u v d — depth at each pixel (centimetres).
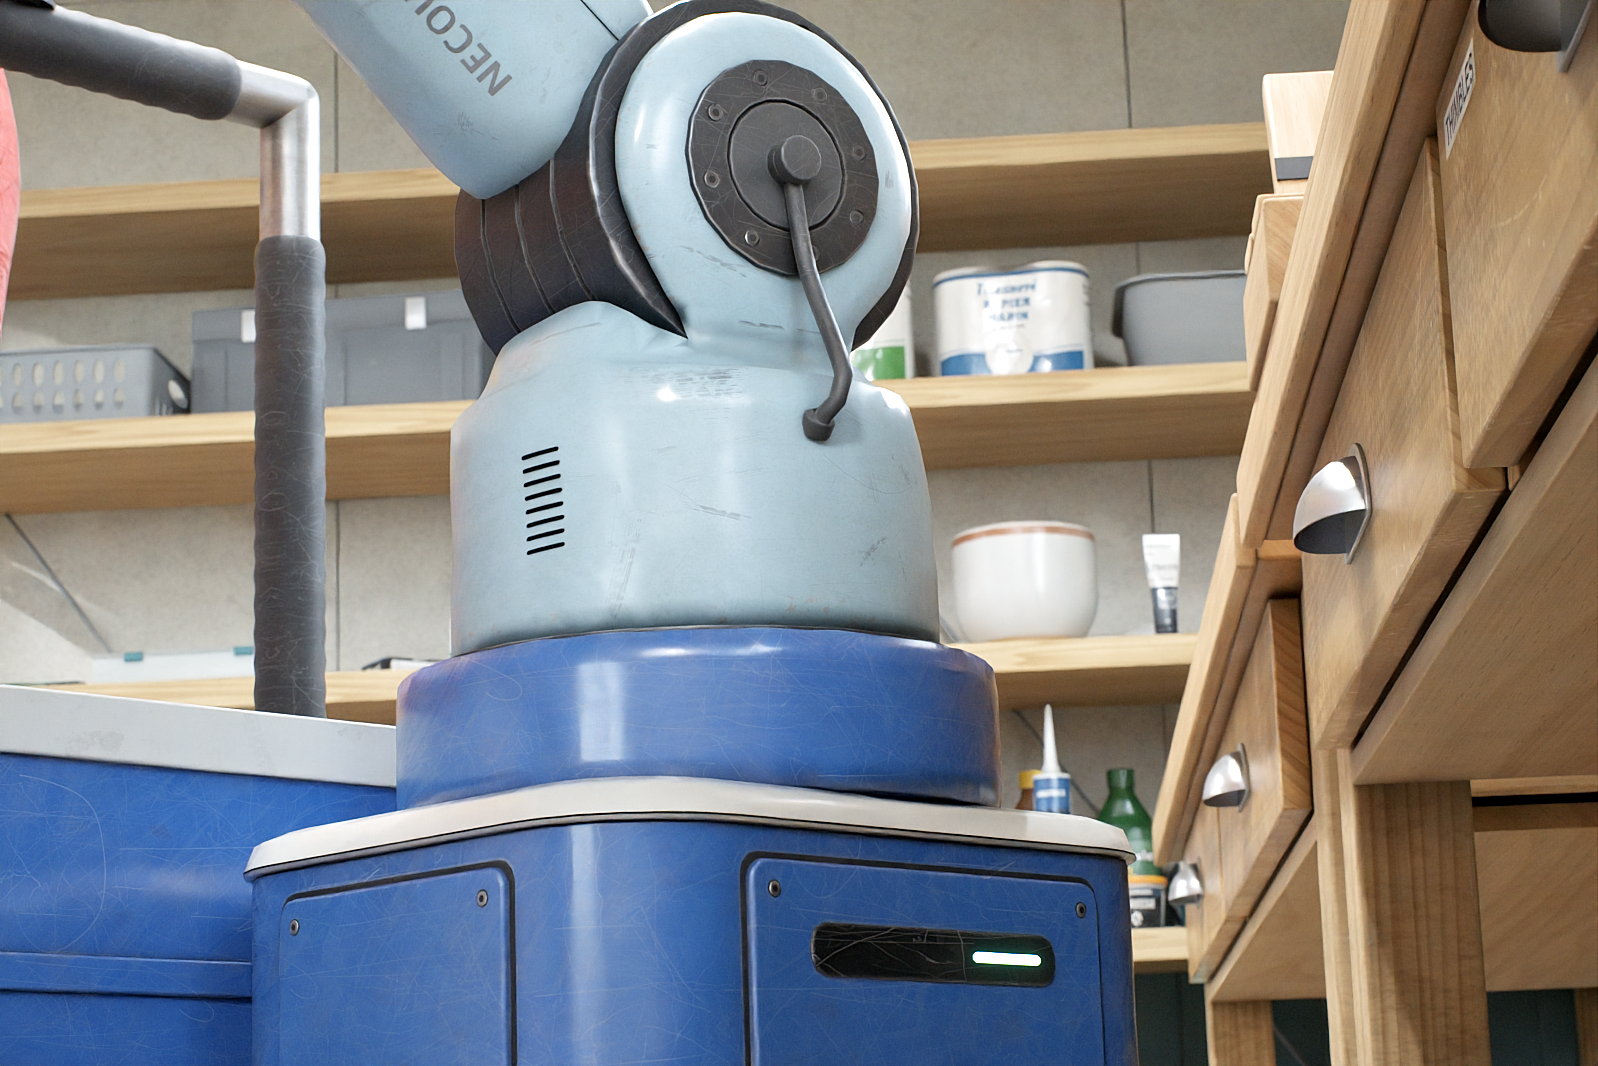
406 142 500.5
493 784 101.6
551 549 104.1
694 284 106.2
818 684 100.9
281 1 506.6
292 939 102.8
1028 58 496.7
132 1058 107.4
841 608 104.1
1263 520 171.6
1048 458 477.3
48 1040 105.3
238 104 172.8
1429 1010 164.3
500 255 111.3
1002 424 456.5
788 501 104.0
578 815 94.9
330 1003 101.0
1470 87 100.2
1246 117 492.5
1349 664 146.6
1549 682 137.3
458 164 110.1
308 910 102.4
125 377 452.4
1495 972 293.6
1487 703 142.3
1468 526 114.7
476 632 106.2
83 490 475.9
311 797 114.3
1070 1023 104.8
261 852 105.2
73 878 107.0
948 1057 100.6
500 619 105.1
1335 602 151.7
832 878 98.4
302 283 172.9
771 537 103.4
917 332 488.9
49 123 504.9
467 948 96.7
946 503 483.2
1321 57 493.7
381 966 99.5
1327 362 142.4
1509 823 188.8
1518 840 193.4
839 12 500.2
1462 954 164.8
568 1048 94.0
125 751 108.9
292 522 170.1
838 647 101.6
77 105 505.2
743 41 108.8
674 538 102.9
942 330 459.7
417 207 459.5
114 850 108.3
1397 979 164.7
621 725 100.0
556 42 107.4
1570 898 229.1
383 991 99.3
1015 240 484.4
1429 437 114.5
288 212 173.8
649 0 502.6
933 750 103.1
